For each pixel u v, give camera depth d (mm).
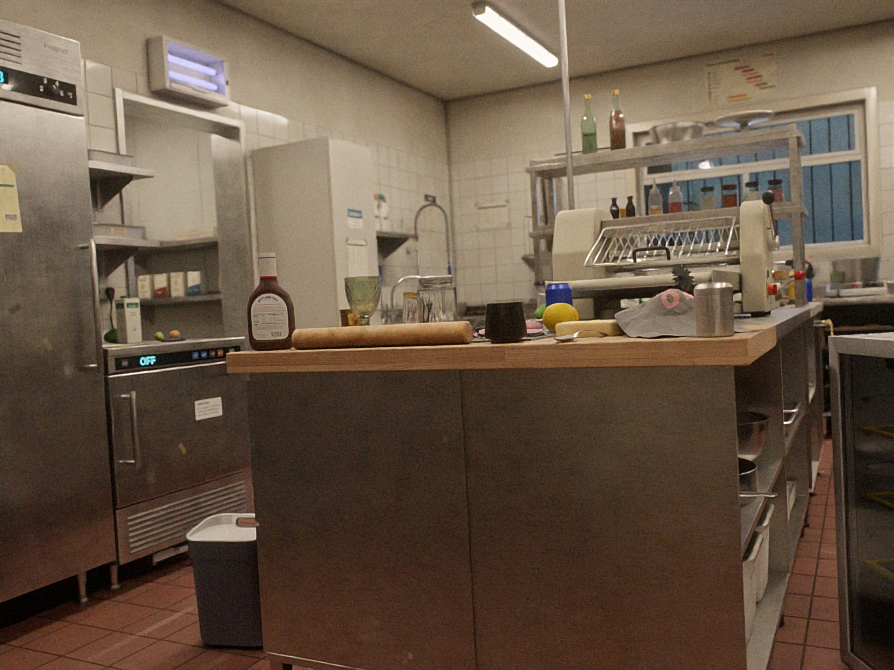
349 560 1877
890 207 5551
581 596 1626
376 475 1830
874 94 5549
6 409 2563
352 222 4687
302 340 1915
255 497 2008
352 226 4685
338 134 5556
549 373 1630
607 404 1579
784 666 2124
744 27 5492
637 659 1581
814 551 3034
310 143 4557
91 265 2801
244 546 2371
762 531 2138
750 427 2118
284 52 5061
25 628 2691
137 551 3017
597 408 1589
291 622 1965
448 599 1764
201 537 2444
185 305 5581
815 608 2496
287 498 1949
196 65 4287
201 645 2470
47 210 2715
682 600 1535
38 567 2644
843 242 5769
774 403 2349
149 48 4065
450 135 7026
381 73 6111
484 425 1701
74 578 2913
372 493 1838
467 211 6990
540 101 6640
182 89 4124
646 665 1574
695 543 1518
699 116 6074
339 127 5575
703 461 1503
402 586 1816
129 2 3986
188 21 4336
